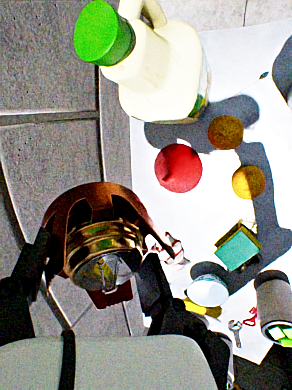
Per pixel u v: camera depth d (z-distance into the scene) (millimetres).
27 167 202
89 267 110
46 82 201
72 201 117
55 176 250
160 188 459
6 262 178
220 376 72
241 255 387
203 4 883
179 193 436
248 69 293
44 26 179
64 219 107
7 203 181
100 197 121
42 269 94
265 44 264
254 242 371
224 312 528
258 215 384
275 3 770
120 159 419
